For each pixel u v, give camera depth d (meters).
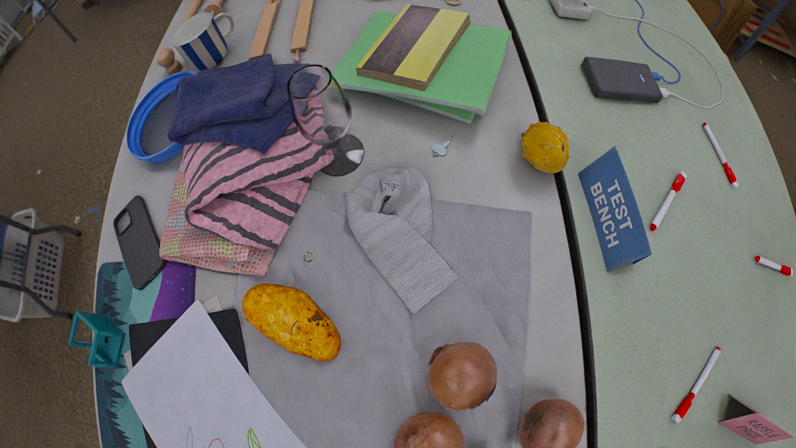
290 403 0.373
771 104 1.390
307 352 0.354
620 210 0.380
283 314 0.348
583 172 0.438
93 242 1.247
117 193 0.473
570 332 0.388
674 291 0.393
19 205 1.363
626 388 0.360
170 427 0.356
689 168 0.449
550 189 0.444
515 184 0.447
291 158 0.432
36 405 0.976
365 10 0.564
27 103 1.709
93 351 0.330
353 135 0.478
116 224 0.451
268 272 0.422
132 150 0.471
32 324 1.118
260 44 0.535
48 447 0.907
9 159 1.519
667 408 0.345
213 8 0.563
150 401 0.366
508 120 0.478
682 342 0.371
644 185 0.442
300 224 0.439
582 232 0.425
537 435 0.298
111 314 0.407
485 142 0.467
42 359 1.060
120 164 0.492
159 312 0.408
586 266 0.411
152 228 0.440
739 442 0.308
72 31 1.968
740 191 0.434
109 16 1.908
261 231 0.407
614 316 0.390
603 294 0.399
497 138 0.469
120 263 0.432
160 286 0.419
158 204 0.461
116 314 0.407
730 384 0.341
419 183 0.434
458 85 0.434
